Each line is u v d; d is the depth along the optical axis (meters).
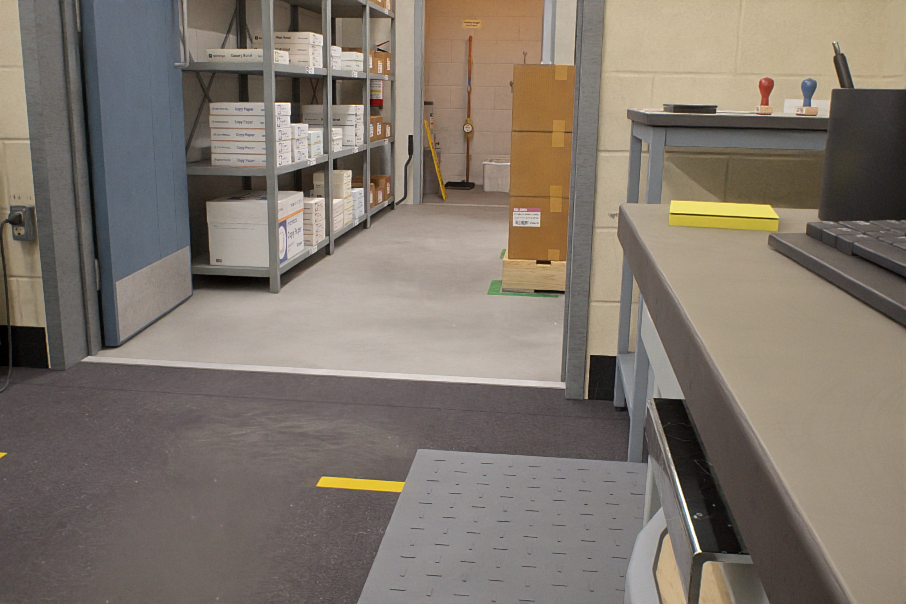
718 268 0.481
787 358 0.317
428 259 4.471
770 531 0.217
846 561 0.178
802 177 2.249
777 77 2.200
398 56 6.405
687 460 0.377
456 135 8.069
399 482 1.914
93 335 2.764
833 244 0.493
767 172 2.257
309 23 5.571
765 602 0.301
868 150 0.626
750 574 0.325
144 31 2.991
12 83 2.456
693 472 0.365
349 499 1.832
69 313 2.641
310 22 5.593
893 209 0.627
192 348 2.879
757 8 2.168
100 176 2.724
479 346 2.953
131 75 2.896
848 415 0.260
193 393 2.454
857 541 0.186
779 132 1.702
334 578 1.532
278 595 1.477
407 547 1.484
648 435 0.446
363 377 2.611
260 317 3.285
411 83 6.439
